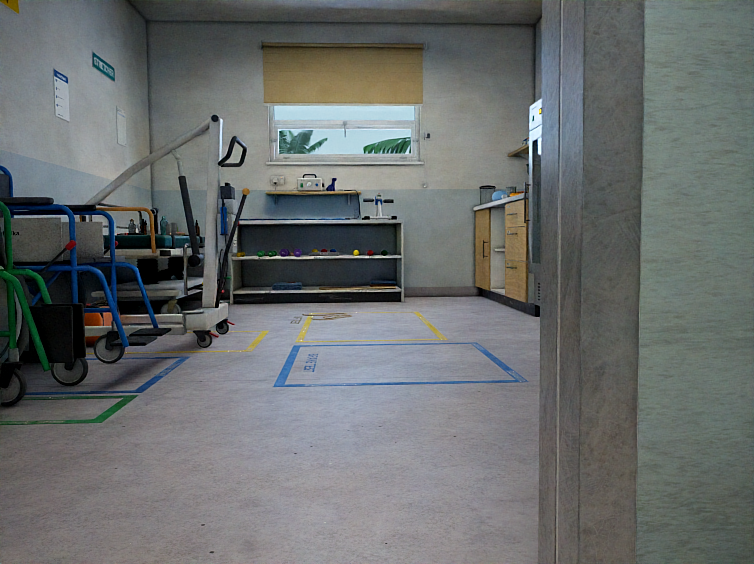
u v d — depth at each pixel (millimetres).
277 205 6321
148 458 1653
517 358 3021
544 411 701
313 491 1424
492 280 5852
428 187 6387
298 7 5830
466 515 1293
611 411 598
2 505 1362
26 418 2045
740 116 588
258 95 6247
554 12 653
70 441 1801
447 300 6044
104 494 1417
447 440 1782
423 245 6421
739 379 604
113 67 5245
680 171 589
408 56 6257
